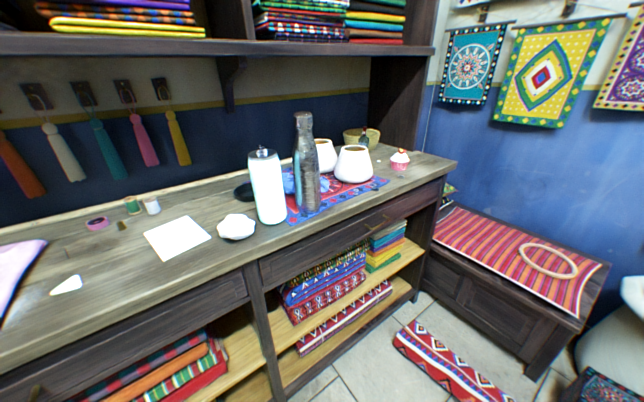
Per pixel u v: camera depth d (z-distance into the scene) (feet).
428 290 4.458
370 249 3.368
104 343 1.427
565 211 3.799
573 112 3.408
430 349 3.495
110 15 1.385
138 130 2.231
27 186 1.943
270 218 1.949
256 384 3.089
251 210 2.214
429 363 3.359
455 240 3.764
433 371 3.311
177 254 1.707
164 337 1.663
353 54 2.295
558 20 3.268
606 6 2.922
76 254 1.736
